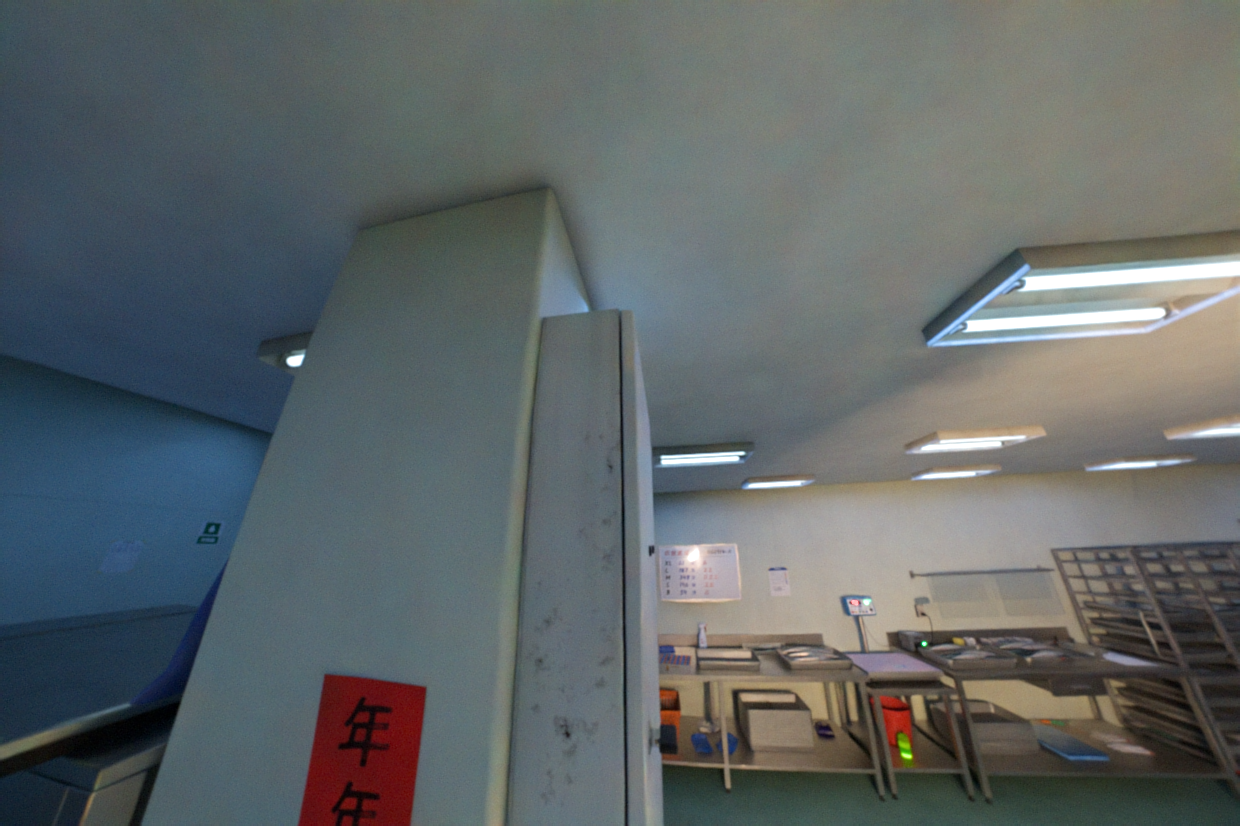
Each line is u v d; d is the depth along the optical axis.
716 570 3.435
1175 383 1.186
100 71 0.354
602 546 0.328
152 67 0.355
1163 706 2.161
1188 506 2.835
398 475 0.374
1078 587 2.792
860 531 3.331
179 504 3.070
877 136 0.447
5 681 0.409
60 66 0.346
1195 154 0.434
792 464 2.555
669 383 1.241
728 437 1.873
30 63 0.341
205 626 0.367
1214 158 0.437
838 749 2.350
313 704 0.296
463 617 0.305
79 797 0.261
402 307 0.480
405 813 0.251
